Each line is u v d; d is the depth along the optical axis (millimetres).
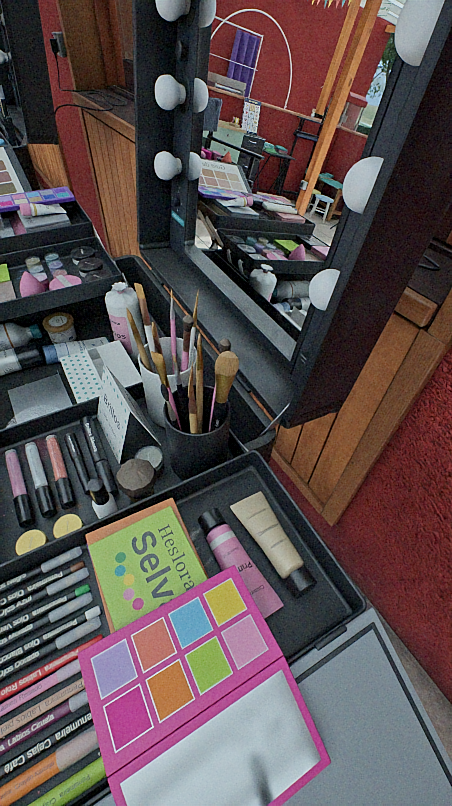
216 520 358
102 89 1713
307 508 1332
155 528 336
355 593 316
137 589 302
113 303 675
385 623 1159
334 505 1123
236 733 245
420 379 690
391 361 742
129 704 247
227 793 234
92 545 324
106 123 1456
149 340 445
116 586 303
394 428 800
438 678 1038
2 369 730
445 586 874
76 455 450
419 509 851
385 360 754
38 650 299
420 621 1010
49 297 662
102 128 1603
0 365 725
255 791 238
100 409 489
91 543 339
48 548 337
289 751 249
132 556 319
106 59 1642
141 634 274
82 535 351
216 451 402
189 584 305
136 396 525
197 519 385
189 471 422
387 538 995
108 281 696
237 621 281
